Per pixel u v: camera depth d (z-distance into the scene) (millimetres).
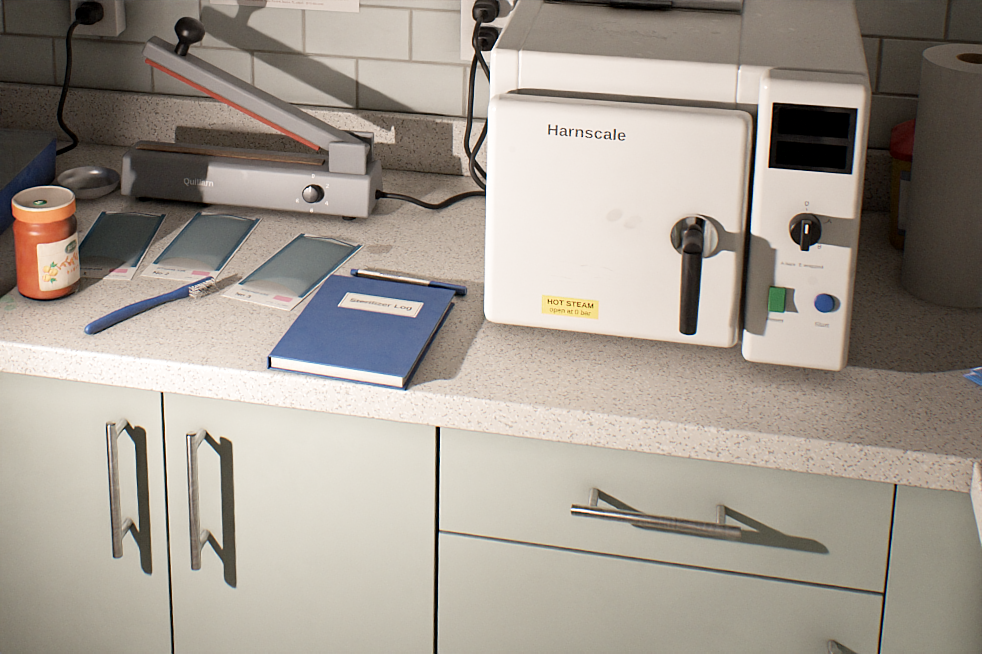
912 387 1664
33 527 1891
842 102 1581
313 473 1772
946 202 1811
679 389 1665
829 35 1733
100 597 1894
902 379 1680
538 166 1681
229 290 1898
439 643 1791
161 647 1891
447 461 1725
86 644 1919
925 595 1626
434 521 1750
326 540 1792
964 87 1769
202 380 1729
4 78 2403
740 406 1631
